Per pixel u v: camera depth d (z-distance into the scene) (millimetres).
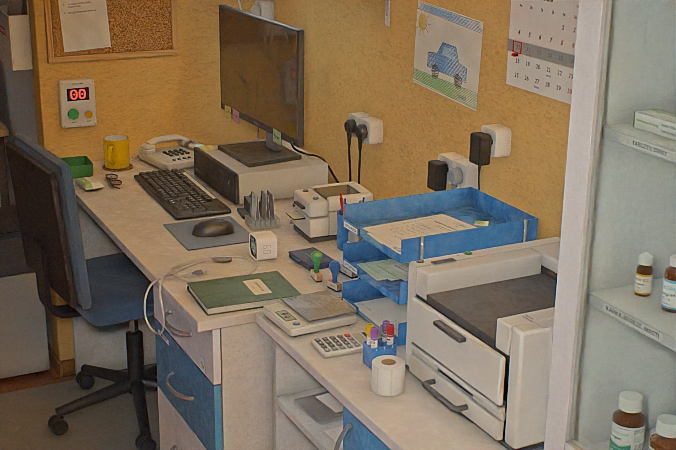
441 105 2793
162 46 3650
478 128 2659
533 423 1898
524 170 2515
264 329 2436
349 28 3179
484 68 2603
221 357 2483
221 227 2946
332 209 2895
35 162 3104
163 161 3523
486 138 2525
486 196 2532
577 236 1650
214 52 3747
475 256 2171
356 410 2070
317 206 2876
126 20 3572
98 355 3819
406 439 1954
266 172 3202
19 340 3754
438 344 2052
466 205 2594
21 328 3745
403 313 2456
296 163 3277
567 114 2351
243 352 2502
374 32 3051
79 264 3103
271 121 3236
